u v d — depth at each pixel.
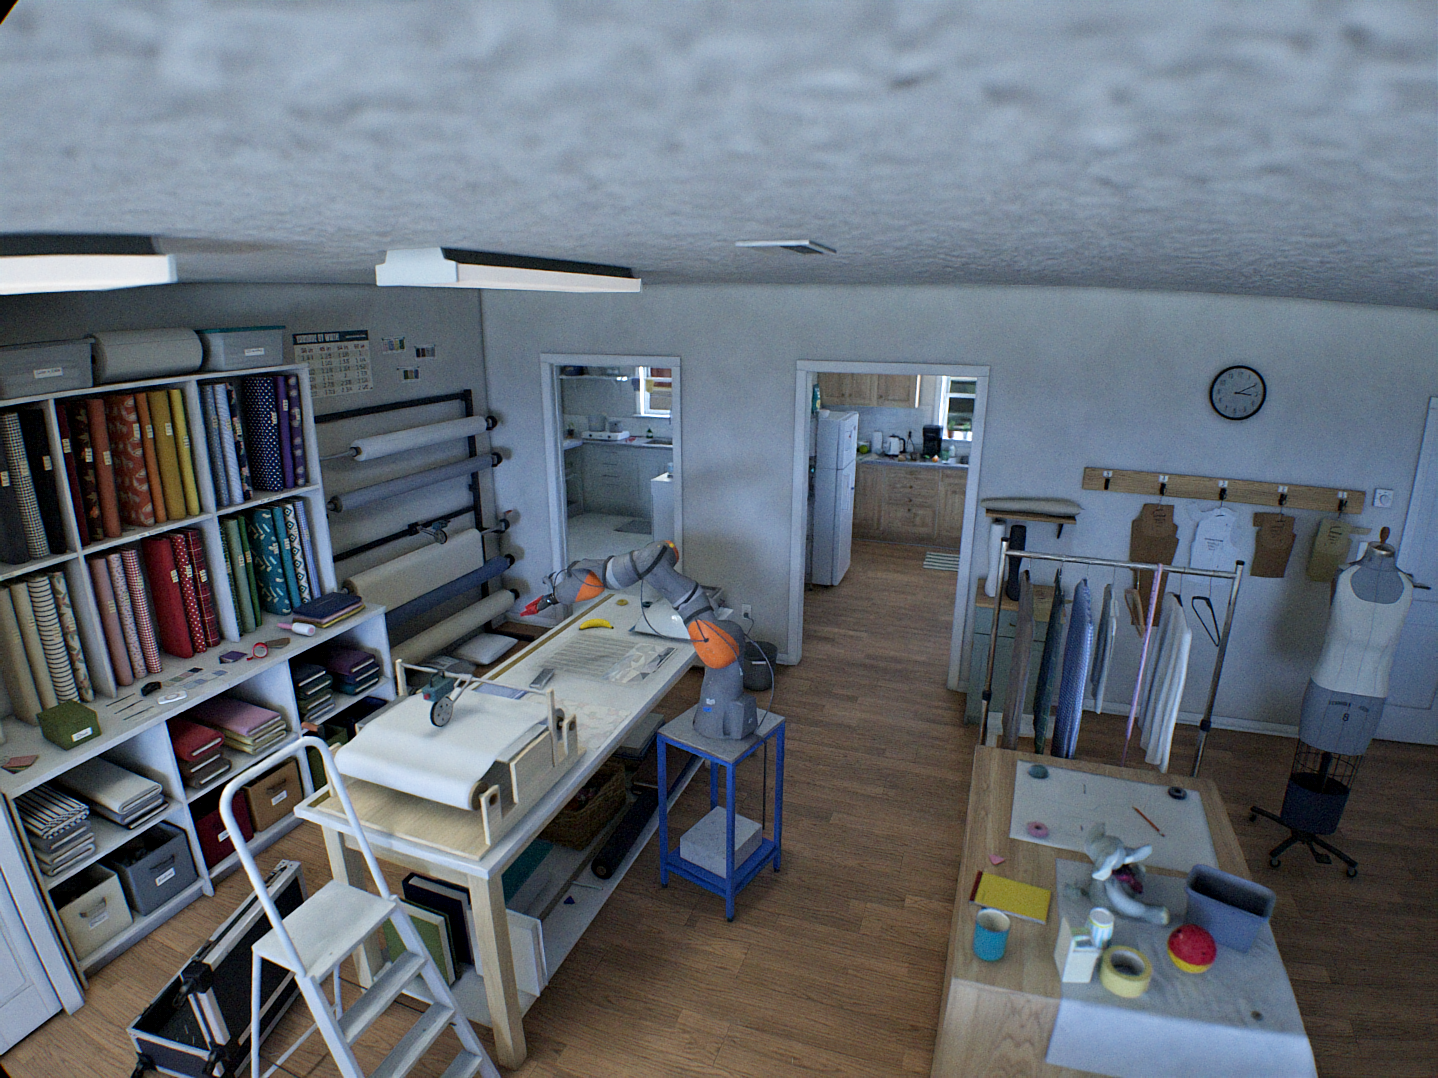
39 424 2.571
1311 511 4.087
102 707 2.842
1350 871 3.183
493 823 2.171
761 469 5.106
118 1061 2.235
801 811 3.813
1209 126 0.668
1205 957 1.661
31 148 0.649
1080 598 2.776
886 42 0.511
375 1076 1.954
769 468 5.085
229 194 1.070
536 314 5.342
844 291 4.625
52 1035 2.261
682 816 3.766
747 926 3.074
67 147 0.675
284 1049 2.402
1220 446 4.168
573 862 3.170
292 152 0.822
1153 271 2.663
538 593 5.987
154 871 2.819
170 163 0.819
